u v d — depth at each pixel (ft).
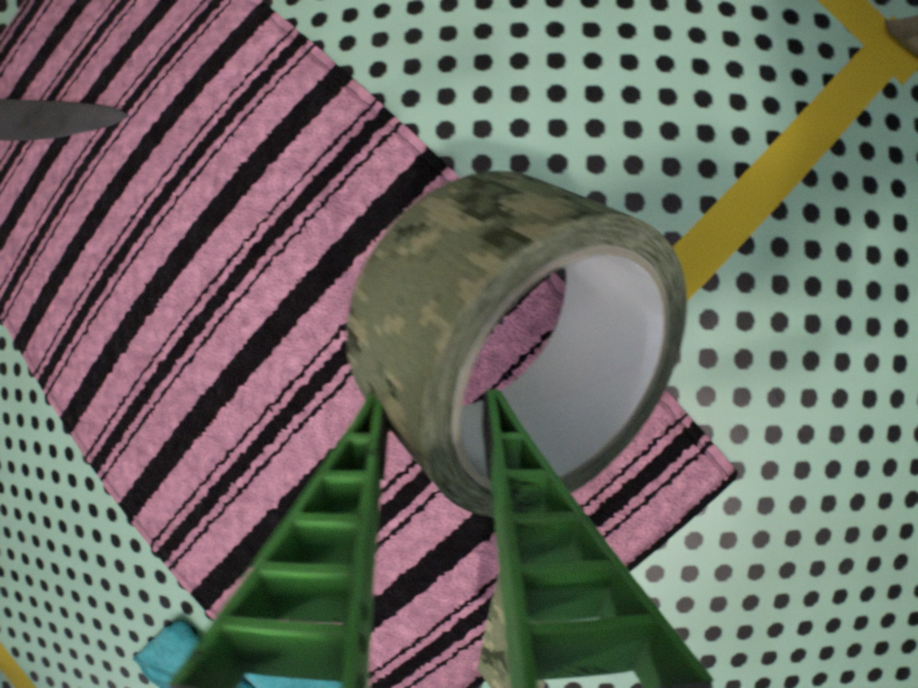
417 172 1.208
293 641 0.362
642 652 0.389
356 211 1.233
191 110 1.280
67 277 1.371
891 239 1.074
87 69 1.327
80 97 1.334
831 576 1.144
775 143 1.102
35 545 1.487
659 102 1.135
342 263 1.246
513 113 1.183
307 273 1.260
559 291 1.183
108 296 1.350
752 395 1.150
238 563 1.342
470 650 1.268
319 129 1.233
